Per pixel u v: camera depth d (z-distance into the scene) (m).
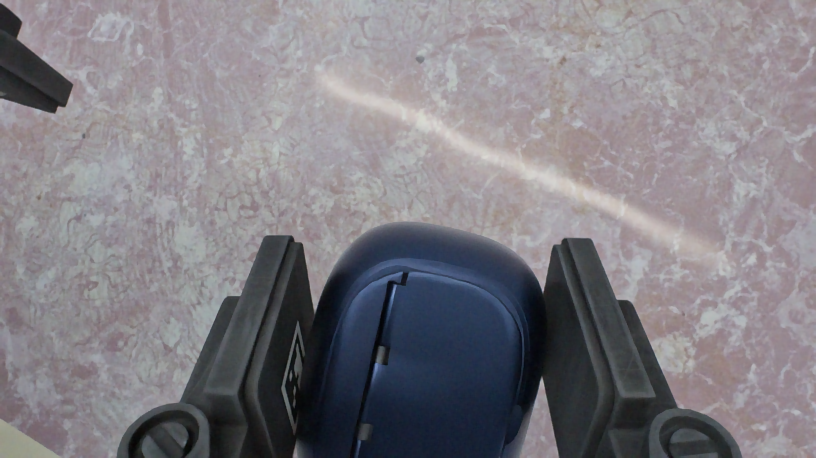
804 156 0.248
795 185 0.248
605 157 0.259
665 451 0.073
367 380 0.100
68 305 0.287
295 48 0.280
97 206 0.288
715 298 0.249
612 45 0.261
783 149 0.249
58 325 0.287
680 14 0.258
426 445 0.097
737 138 0.252
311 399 0.099
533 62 0.265
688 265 0.251
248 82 0.282
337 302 0.097
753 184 0.250
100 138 0.291
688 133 0.255
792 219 0.247
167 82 0.288
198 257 0.280
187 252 0.281
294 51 0.280
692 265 0.251
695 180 0.253
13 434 0.287
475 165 0.266
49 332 0.288
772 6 0.253
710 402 0.247
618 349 0.082
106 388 0.282
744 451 0.244
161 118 0.287
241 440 0.078
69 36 0.297
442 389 0.096
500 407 0.096
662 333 0.251
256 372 0.080
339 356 0.096
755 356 0.246
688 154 0.254
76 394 0.284
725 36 0.255
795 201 0.247
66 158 0.292
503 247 0.105
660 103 0.257
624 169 0.257
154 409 0.076
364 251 0.099
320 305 0.103
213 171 0.282
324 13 0.280
